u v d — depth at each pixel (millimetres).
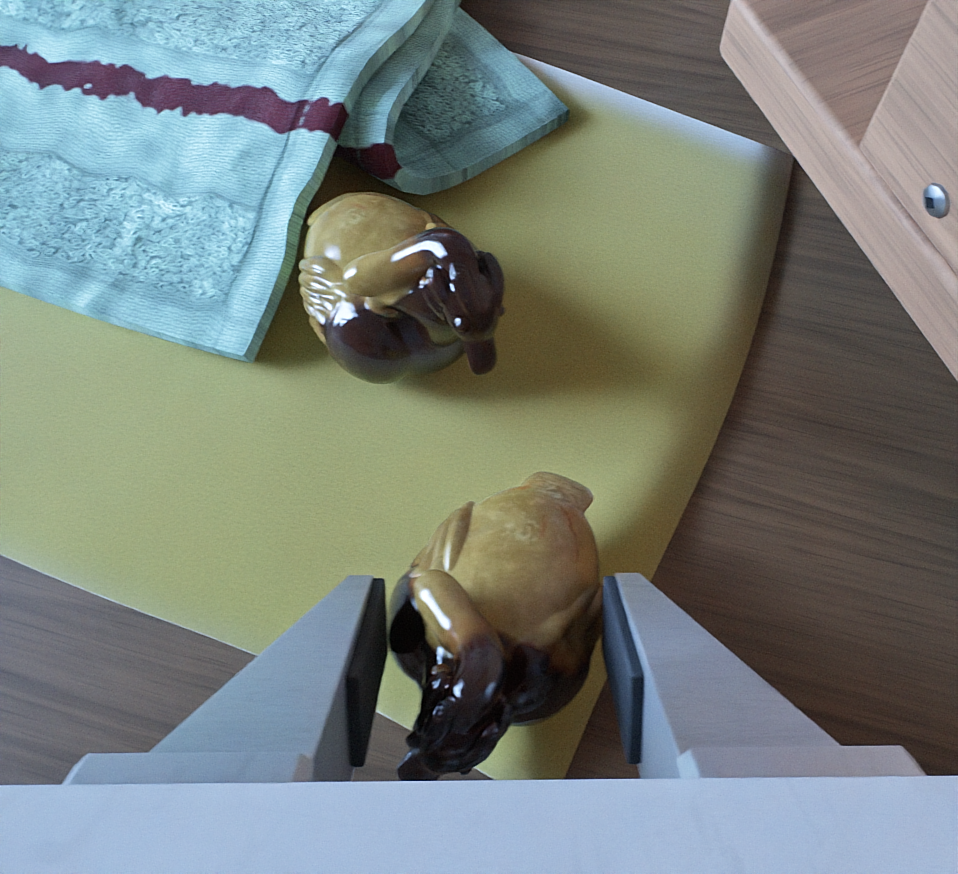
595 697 171
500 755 167
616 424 194
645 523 185
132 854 72
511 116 223
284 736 108
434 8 233
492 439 193
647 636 133
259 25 219
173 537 186
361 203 189
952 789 79
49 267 208
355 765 130
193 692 175
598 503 187
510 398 197
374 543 184
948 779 80
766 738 107
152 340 205
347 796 79
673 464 190
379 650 148
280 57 211
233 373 201
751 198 217
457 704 129
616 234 213
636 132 226
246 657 177
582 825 75
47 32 227
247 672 123
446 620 141
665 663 125
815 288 208
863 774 95
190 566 183
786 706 114
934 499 187
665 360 200
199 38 217
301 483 190
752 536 185
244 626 178
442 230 163
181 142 213
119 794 79
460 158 218
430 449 192
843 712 171
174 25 219
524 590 153
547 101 225
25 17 229
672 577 182
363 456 192
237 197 205
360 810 77
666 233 213
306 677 122
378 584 154
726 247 211
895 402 196
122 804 78
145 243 209
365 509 187
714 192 218
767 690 118
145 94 217
